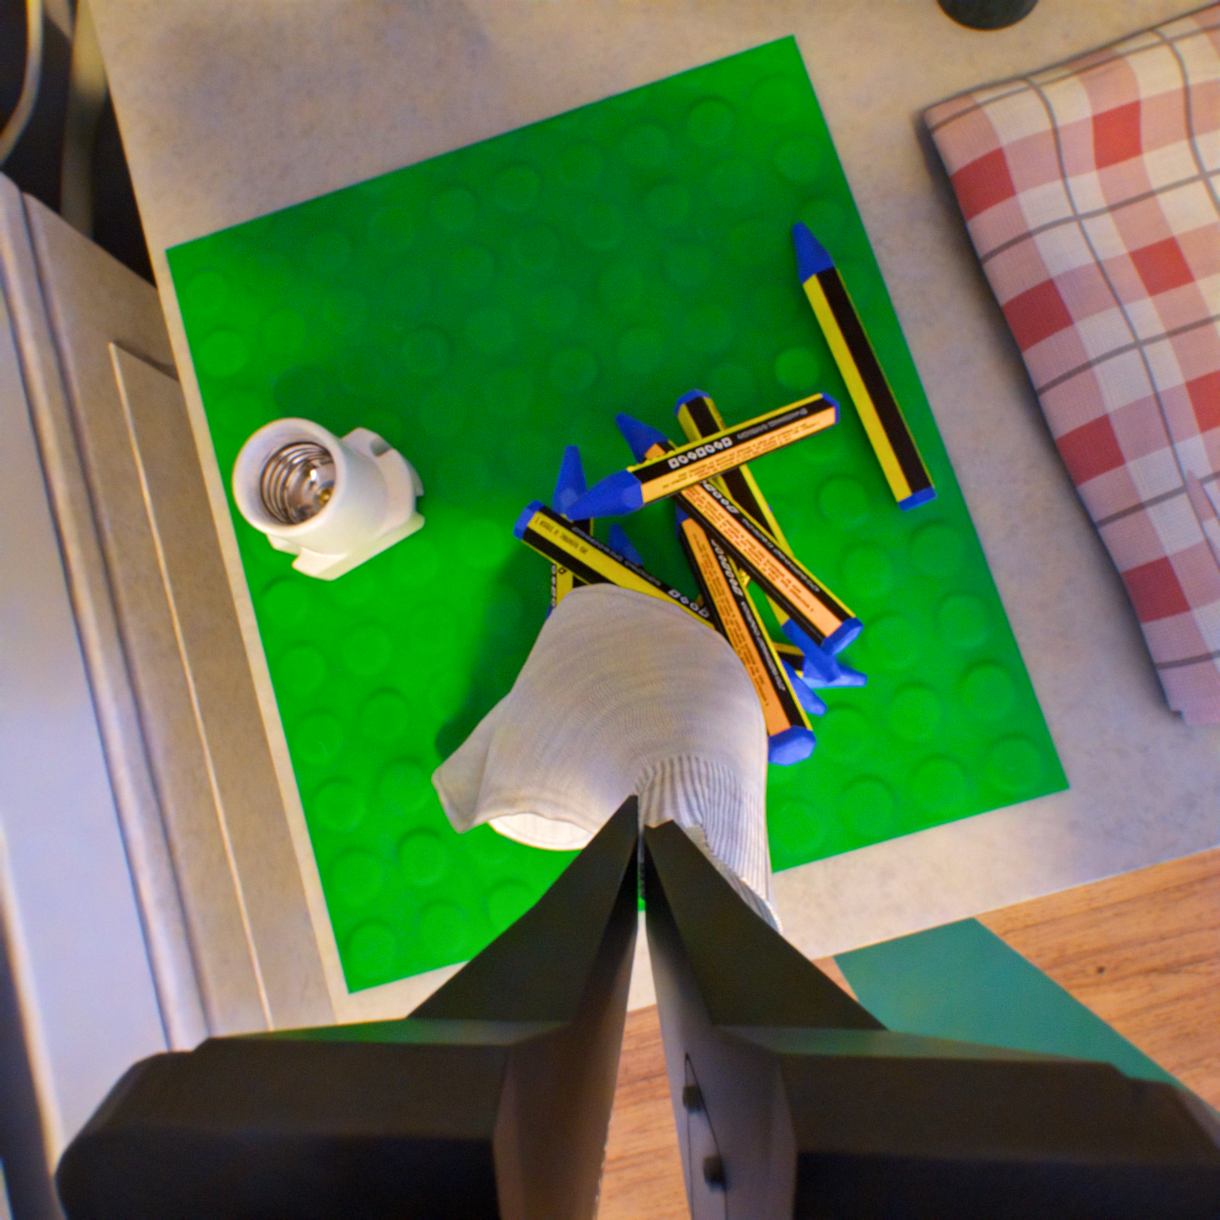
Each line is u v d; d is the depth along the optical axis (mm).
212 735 298
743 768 134
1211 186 231
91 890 221
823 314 231
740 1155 56
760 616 232
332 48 266
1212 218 230
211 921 267
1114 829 221
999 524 232
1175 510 212
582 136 252
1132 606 227
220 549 347
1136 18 244
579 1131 69
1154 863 220
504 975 71
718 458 201
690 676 152
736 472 216
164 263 264
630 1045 1091
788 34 253
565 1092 62
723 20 255
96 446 284
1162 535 212
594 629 184
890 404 223
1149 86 228
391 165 260
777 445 214
